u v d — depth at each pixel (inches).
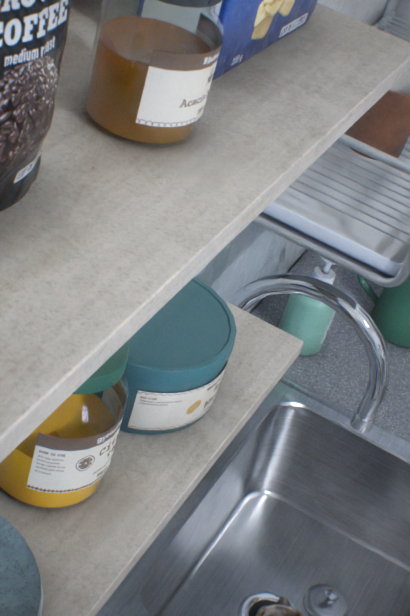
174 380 33.90
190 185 24.54
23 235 21.58
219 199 24.39
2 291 20.12
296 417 65.22
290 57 31.12
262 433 64.47
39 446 30.17
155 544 54.02
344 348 70.11
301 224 47.43
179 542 56.41
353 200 50.74
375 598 63.89
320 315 66.47
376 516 65.82
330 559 65.32
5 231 21.53
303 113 28.64
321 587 63.14
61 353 19.22
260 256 65.61
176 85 24.28
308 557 65.02
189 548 59.23
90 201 23.07
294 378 66.59
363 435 64.03
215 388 35.89
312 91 29.78
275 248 68.31
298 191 50.12
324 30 33.23
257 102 28.47
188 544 58.58
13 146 20.52
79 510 32.23
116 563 31.09
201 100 25.14
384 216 50.32
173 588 59.74
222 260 57.99
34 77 20.11
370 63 32.19
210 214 23.83
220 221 23.72
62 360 19.09
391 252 48.09
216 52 24.57
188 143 25.95
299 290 49.55
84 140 24.89
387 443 64.00
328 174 52.03
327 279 65.84
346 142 44.16
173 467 34.50
